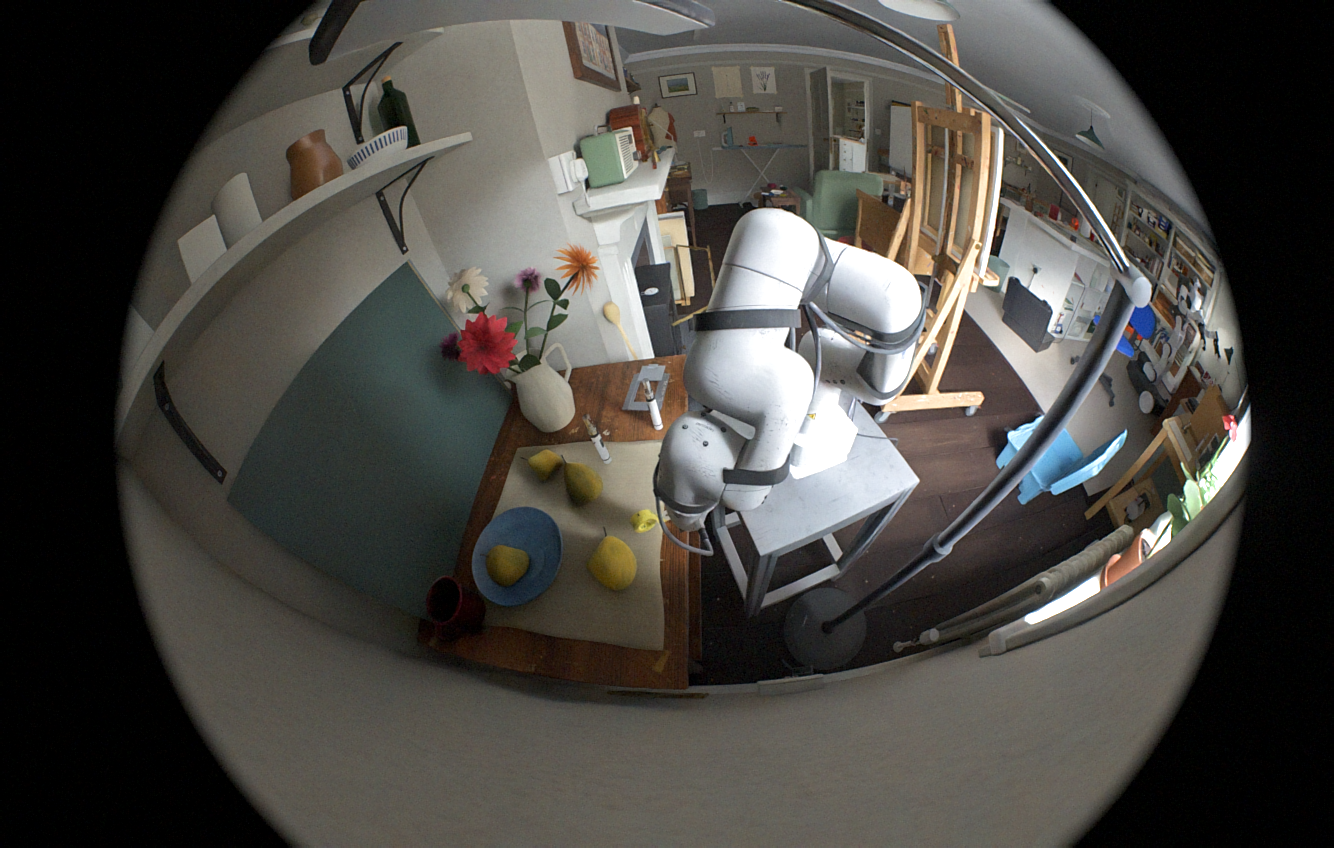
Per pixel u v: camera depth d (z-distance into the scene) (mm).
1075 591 245
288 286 267
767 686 624
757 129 3369
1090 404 1324
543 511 589
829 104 2454
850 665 938
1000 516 1123
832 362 480
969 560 1054
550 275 736
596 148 634
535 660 461
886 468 644
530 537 598
